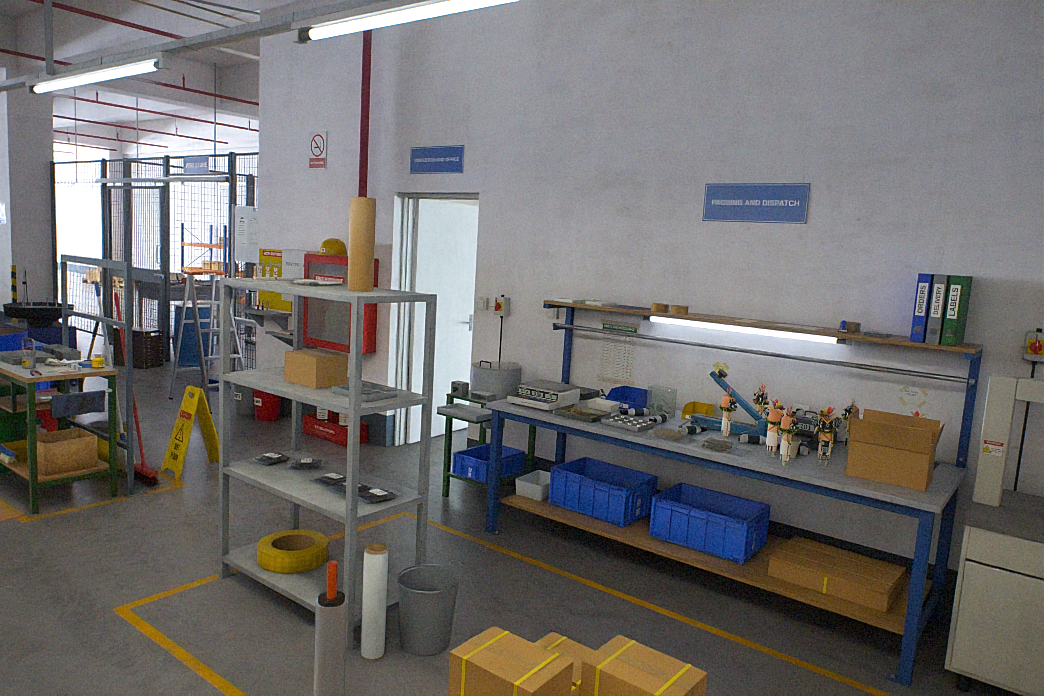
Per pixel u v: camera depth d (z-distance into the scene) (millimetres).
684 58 4352
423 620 3083
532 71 5021
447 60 5481
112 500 4649
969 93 3498
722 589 3915
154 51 2641
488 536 4436
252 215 7987
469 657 2289
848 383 3918
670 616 3589
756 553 3913
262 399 6742
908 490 3159
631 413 4248
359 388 2991
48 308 7461
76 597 3431
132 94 12205
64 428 5158
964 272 3560
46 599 3397
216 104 13170
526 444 5275
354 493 3042
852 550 3964
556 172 4958
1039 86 3333
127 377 4631
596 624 3470
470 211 6640
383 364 6142
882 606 3334
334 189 6370
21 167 10943
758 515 3857
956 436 3629
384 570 3024
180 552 3968
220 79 13170
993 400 3143
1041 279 3377
